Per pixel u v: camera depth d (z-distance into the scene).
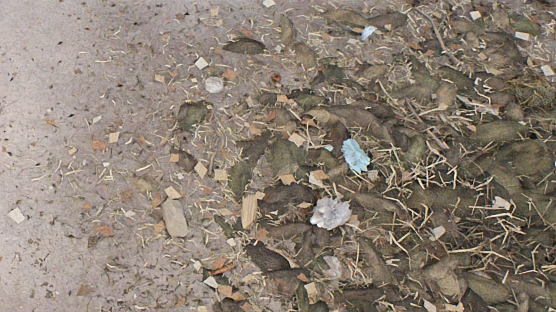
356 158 0.787
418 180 0.776
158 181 0.790
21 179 0.795
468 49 0.937
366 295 0.683
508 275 0.696
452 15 0.982
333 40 0.951
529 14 0.985
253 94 0.880
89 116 0.859
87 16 0.987
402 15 0.972
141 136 0.831
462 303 0.683
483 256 0.716
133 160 0.813
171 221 0.745
